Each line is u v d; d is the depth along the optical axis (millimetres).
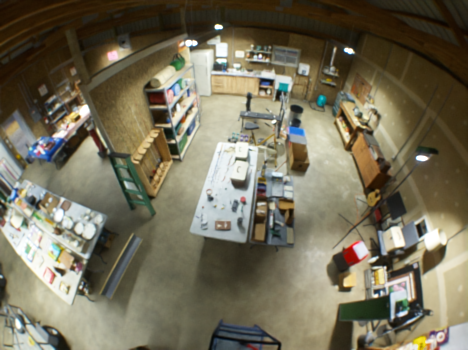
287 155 4289
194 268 2598
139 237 2869
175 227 3045
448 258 1152
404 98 2505
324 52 4779
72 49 1166
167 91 2913
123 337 1713
